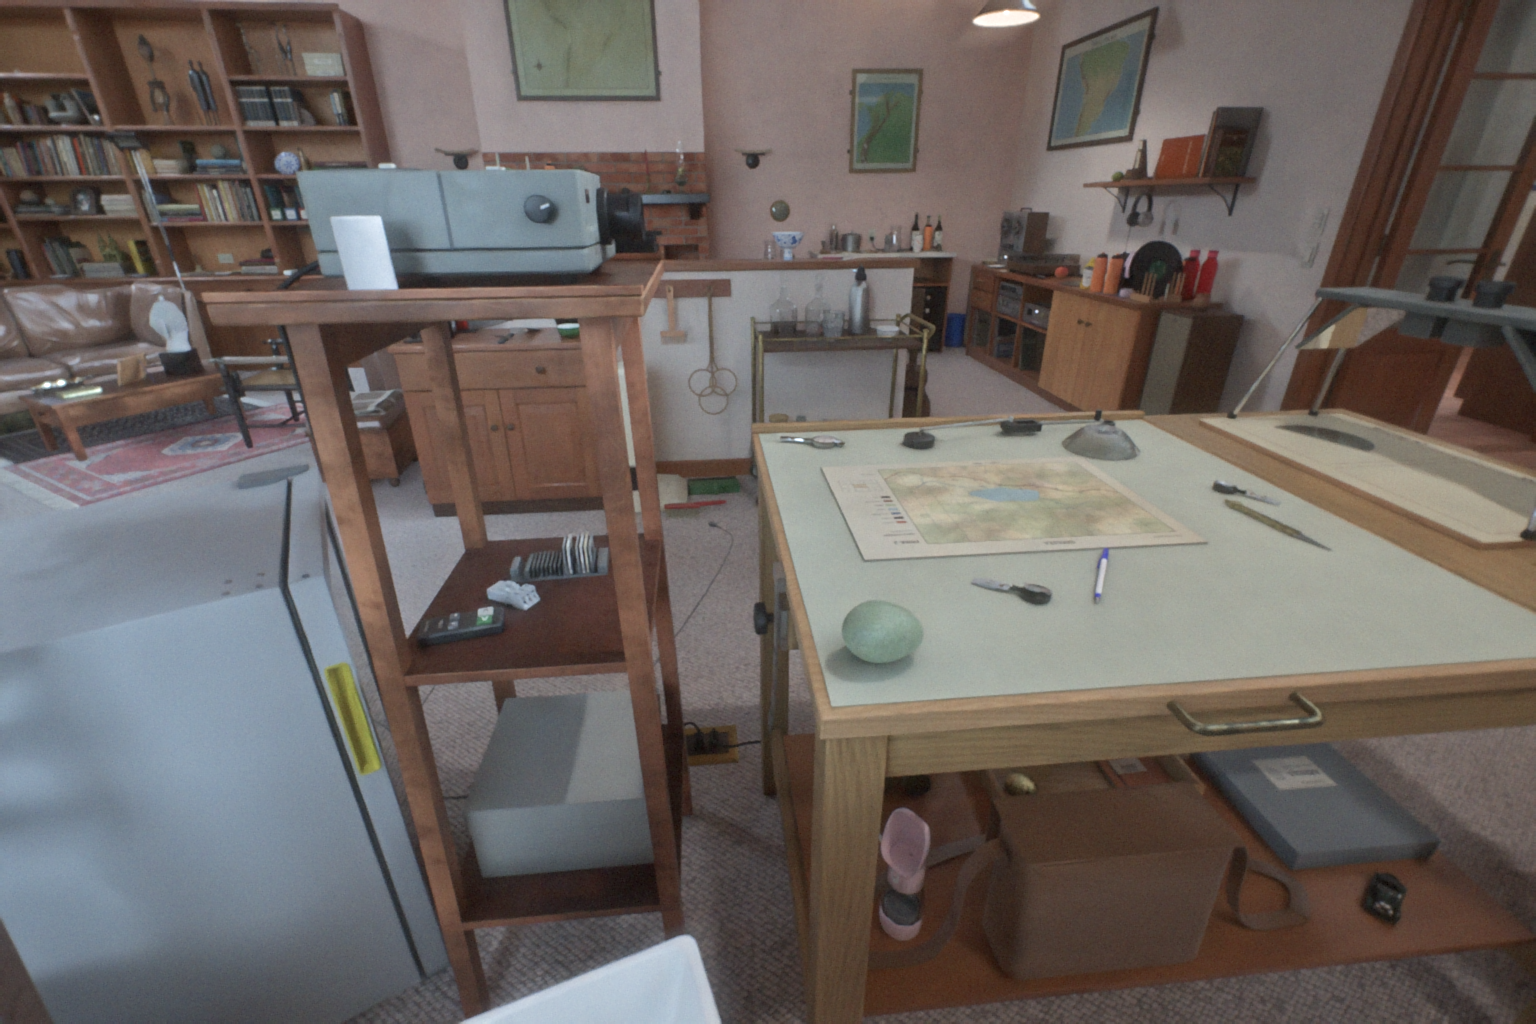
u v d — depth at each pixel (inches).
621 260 42.38
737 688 77.10
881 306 125.98
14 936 33.16
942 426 47.47
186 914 37.28
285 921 40.59
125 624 31.14
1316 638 26.47
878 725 23.06
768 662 56.64
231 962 39.66
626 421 114.94
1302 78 125.07
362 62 203.32
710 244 239.54
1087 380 163.29
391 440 128.63
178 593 33.45
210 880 37.33
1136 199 162.12
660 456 134.30
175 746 34.04
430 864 39.73
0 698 29.64
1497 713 27.96
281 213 211.00
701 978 16.71
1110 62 181.30
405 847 43.24
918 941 41.83
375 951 44.80
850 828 26.21
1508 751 67.55
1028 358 201.03
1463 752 67.47
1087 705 23.58
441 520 118.47
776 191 234.35
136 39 200.61
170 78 205.25
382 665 34.11
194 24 200.41
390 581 33.39
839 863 27.00
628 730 48.35
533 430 113.63
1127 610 28.36
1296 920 42.52
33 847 32.27
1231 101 141.76
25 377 165.47
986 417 51.72
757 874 55.81
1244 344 141.21
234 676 34.37
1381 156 111.66
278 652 35.09
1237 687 23.99
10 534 39.58
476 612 38.61
